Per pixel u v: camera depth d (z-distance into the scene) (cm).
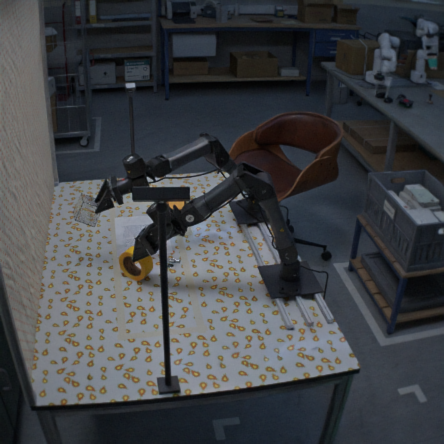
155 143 514.0
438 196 290.6
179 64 642.8
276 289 180.9
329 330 165.6
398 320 273.8
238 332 165.8
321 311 173.3
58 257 201.6
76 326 167.2
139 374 149.3
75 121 522.0
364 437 215.9
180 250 206.8
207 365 152.9
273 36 684.5
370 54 446.1
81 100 636.0
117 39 659.1
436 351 262.2
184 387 145.1
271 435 220.6
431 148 311.6
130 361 154.0
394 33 672.6
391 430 217.9
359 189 430.9
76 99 640.0
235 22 606.9
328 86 491.8
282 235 175.2
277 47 692.2
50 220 226.1
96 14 626.6
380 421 223.5
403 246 268.4
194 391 143.8
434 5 688.1
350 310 296.9
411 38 649.2
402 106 378.7
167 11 616.0
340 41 460.0
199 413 233.0
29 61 190.2
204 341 162.2
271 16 655.5
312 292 179.1
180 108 605.6
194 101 628.4
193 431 223.4
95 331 165.4
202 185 255.5
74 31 608.9
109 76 643.3
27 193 173.8
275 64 637.2
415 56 441.8
